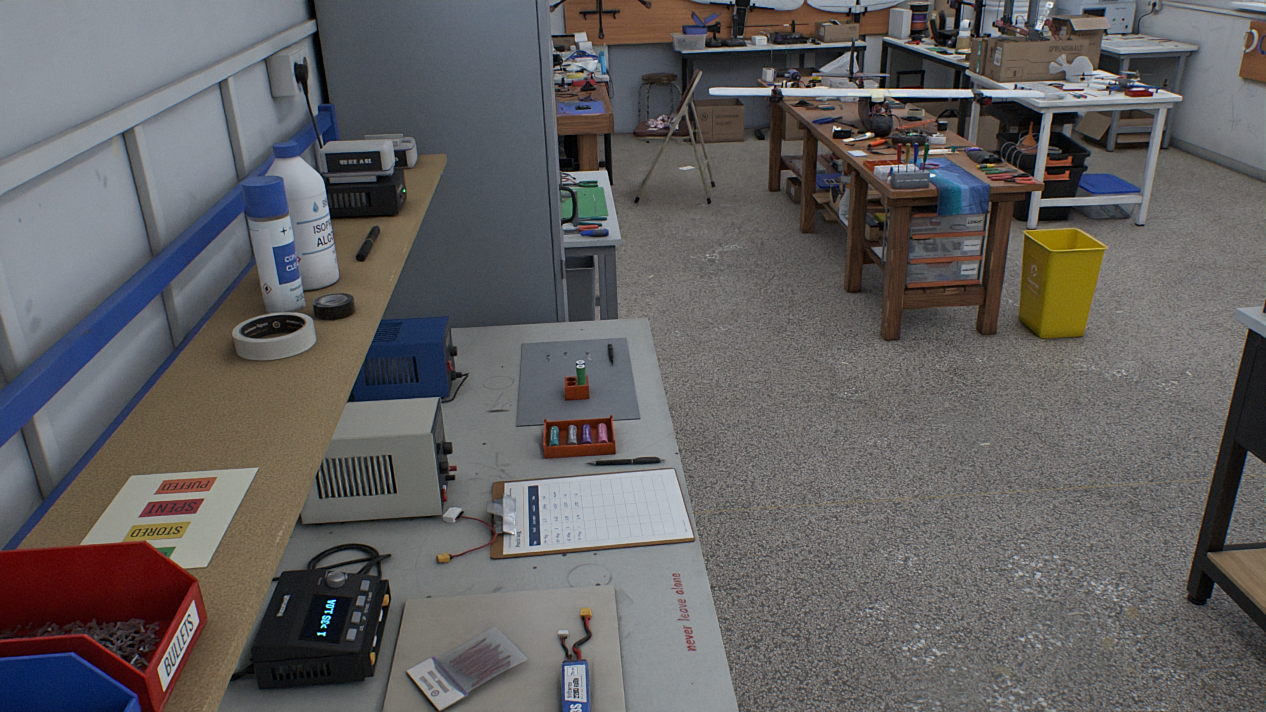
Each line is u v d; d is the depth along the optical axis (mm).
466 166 2330
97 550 731
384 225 1716
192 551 846
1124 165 7171
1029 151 6039
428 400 1677
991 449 3561
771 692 2498
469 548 1558
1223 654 2582
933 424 3741
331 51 2205
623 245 5817
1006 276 5166
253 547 851
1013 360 4234
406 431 1579
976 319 4654
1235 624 2685
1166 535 3061
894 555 3003
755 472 3461
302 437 1027
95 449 1054
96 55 1182
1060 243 4527
